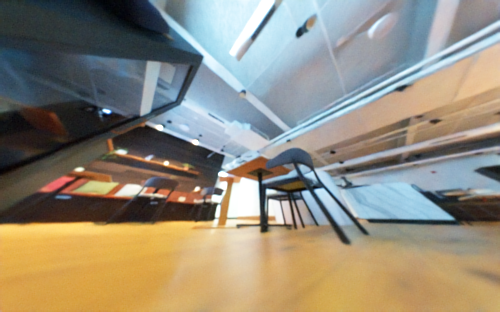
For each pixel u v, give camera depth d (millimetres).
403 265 218
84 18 374
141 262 225
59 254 269
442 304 120
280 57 2096
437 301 124
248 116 3330
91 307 113
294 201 1159
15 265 208
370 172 5929
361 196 2275
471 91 2119
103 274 178
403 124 3473
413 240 462
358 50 2003
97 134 799
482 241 450
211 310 111
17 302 119
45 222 1322
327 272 189
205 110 2533
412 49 1968
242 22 1722
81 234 562
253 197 3676
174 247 336
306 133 3205
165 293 135
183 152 3759
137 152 2849
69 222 1421
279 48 1981
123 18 553
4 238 453
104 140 889
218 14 1656
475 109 2815
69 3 370
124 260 235
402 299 127
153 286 148
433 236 566
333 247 347
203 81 2473
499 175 3477
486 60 1702
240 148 4893
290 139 3516
